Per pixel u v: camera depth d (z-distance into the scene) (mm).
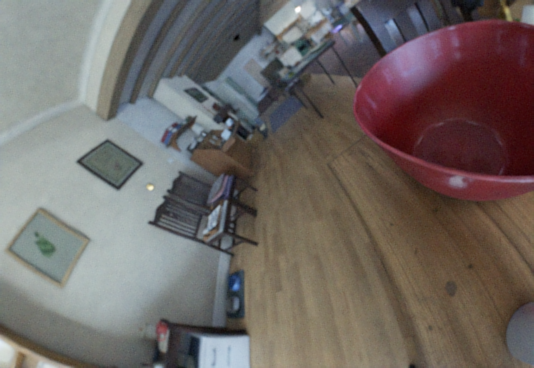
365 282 650
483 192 54
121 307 652
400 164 125
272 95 5883
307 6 4563
